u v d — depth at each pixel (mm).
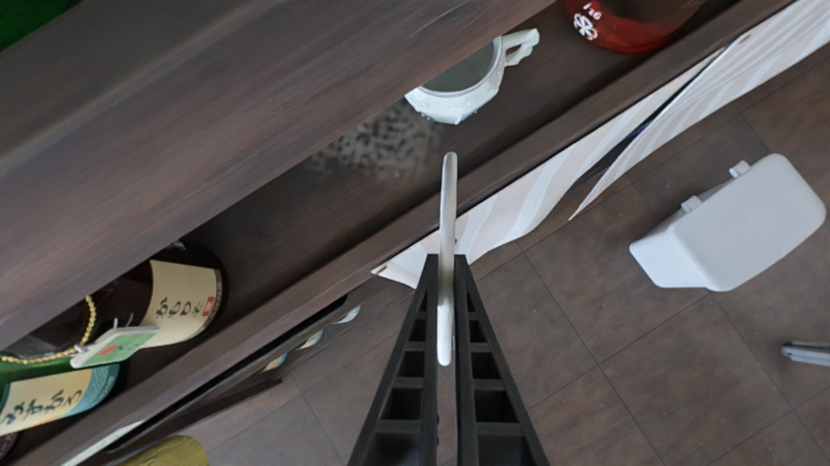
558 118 460
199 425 1374
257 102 128
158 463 739
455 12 144
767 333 1326
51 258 138
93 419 452
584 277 1365
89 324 304
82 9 101
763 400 1310
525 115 487
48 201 115
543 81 490
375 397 136
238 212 491
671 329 1339
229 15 100
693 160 1383
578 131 459
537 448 122
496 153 485
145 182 131
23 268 134
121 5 101
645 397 1325
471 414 131
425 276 186
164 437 810
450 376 1355
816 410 1301
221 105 120
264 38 108
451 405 1347
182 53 100
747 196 1056
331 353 1377
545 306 1362
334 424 1357
